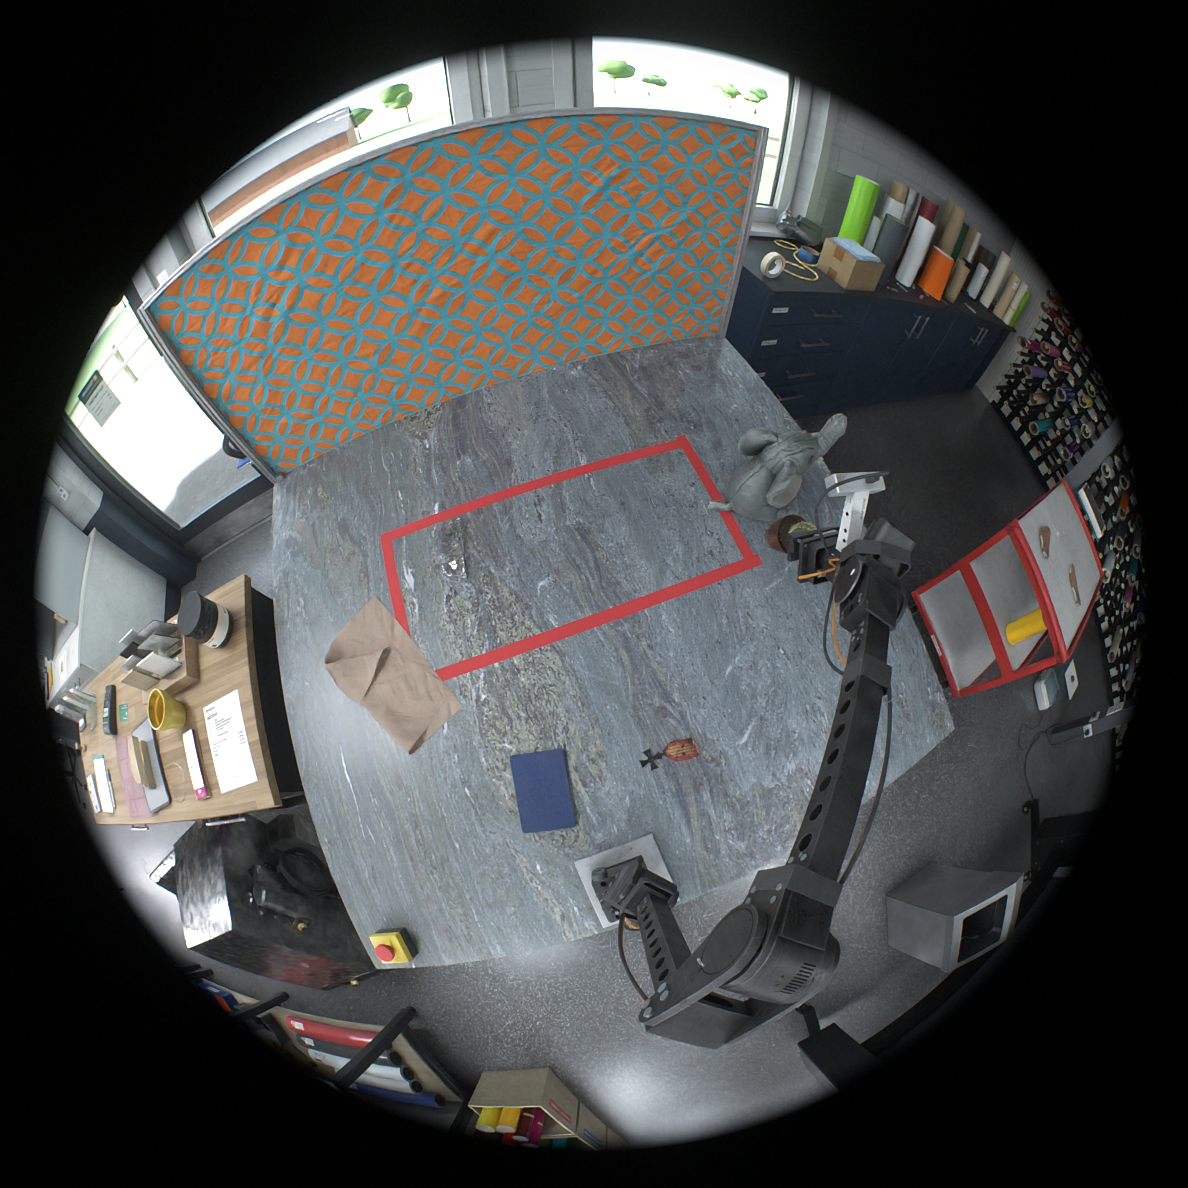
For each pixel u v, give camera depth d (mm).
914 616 1737
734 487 873
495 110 604
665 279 922
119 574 1239
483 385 1076
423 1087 769
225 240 348
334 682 812
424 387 998
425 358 916
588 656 831
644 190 649
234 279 451
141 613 1403
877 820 1421
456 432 1029
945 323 1439
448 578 891
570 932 643
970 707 1558
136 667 624
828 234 1337
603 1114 831
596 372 1095
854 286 1193
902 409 2228
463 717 792
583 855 700
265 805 639
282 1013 843
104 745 623
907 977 1038
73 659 766
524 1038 1100
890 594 404
